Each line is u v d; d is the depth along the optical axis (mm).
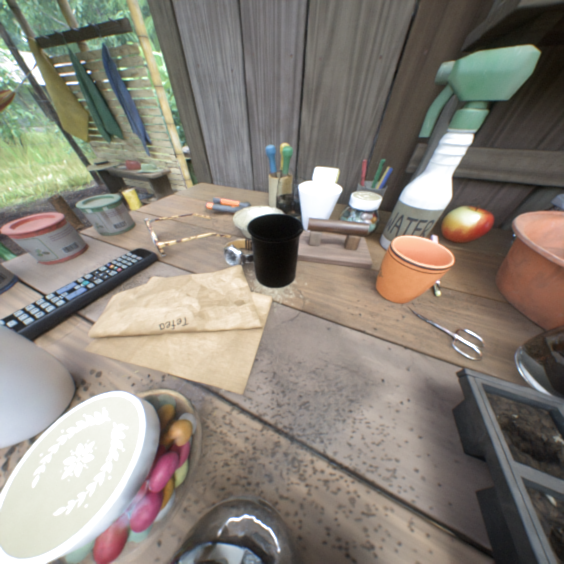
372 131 458
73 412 108
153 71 1758
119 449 97
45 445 98
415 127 424
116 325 229
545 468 119
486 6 304
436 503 138
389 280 259
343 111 456
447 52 346
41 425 160
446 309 272
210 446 161
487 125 380
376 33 364
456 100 337
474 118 238
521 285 258
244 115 550
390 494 147
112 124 2247
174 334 238
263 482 145
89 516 81
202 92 557
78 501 84
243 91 514
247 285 290
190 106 593
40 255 334
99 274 296
